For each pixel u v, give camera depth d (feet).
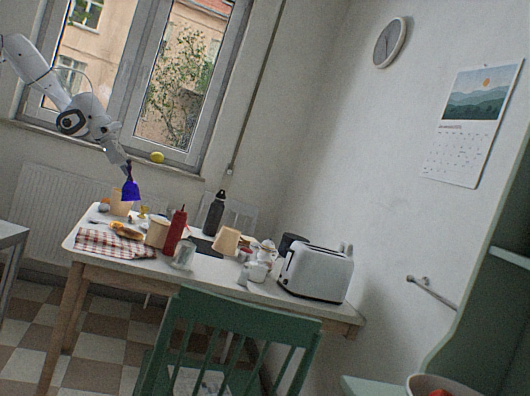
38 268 8.977
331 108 8.736
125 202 6.534
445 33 5.676
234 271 5.665
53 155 8.680
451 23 5.612
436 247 4.671
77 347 7.170
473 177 4.422
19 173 8.589
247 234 9.927
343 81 8.544
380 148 6.417
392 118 6.337
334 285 5.563
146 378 3.525
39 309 7.954
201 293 3.393
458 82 5.095
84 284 6.870
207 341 8.858
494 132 4.327
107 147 5.209
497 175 4.157
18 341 6.812
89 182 8.632
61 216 8.616
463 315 3.178
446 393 2.742
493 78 4.561
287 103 9.629
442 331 4.248
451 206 4.634
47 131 8.456
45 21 8.623
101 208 6.370
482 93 4.654
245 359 8.634
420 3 6.531
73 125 5.131
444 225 4.652
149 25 9.085
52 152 8.666
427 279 4.633
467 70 5.002
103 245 4.952
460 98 4.977
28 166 8.322
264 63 9.282
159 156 9.183
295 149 9.854
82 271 4.728
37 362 6.463
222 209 7.125
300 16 9.372
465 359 3.252
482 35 4.960
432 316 4.434
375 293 5.487
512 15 4.591
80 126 5.170
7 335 6.871
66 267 9.105
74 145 8.740
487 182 4.251
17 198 8.371
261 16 9.178
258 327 3.460
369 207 6.229
